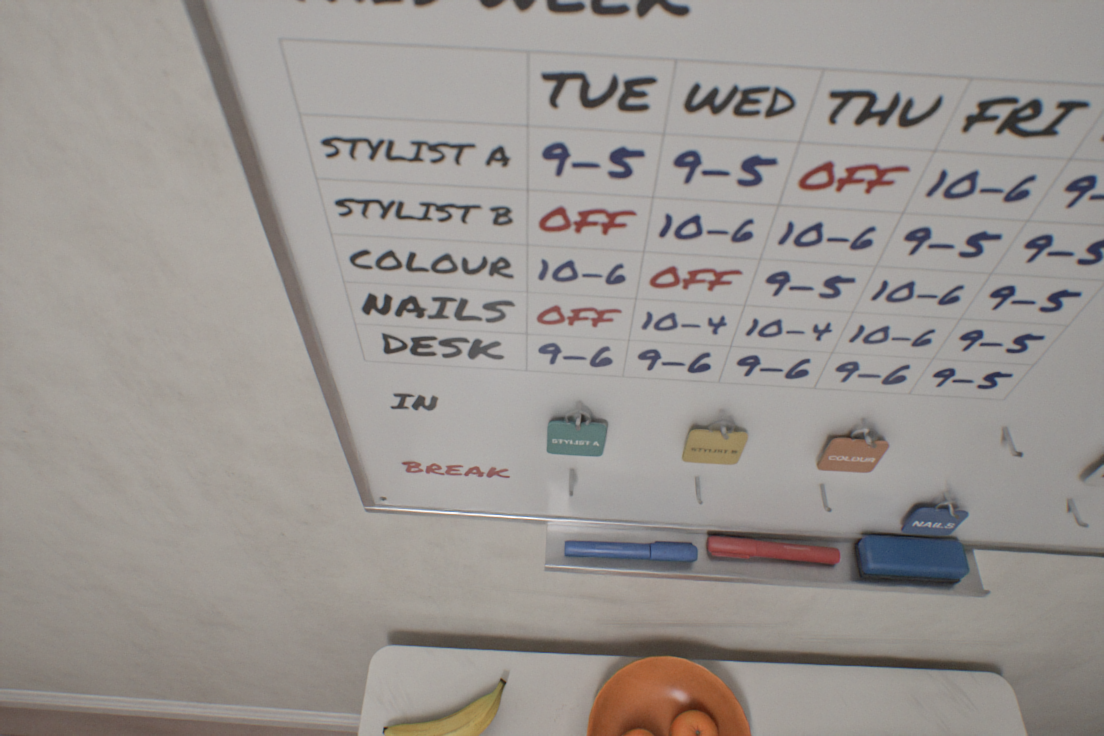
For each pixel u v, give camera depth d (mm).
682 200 461
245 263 544
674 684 1064
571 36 382
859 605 986
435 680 1078
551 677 1084
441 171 454
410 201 474
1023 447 651
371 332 578
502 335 572
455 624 1133
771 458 688
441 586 1015
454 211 478
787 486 726
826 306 526
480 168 451
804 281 508
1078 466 669
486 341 579
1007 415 615
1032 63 377
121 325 609
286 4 377
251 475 799
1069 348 546
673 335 561
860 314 531
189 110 444
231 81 408
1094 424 618
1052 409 605
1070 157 419
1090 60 374
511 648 1209
